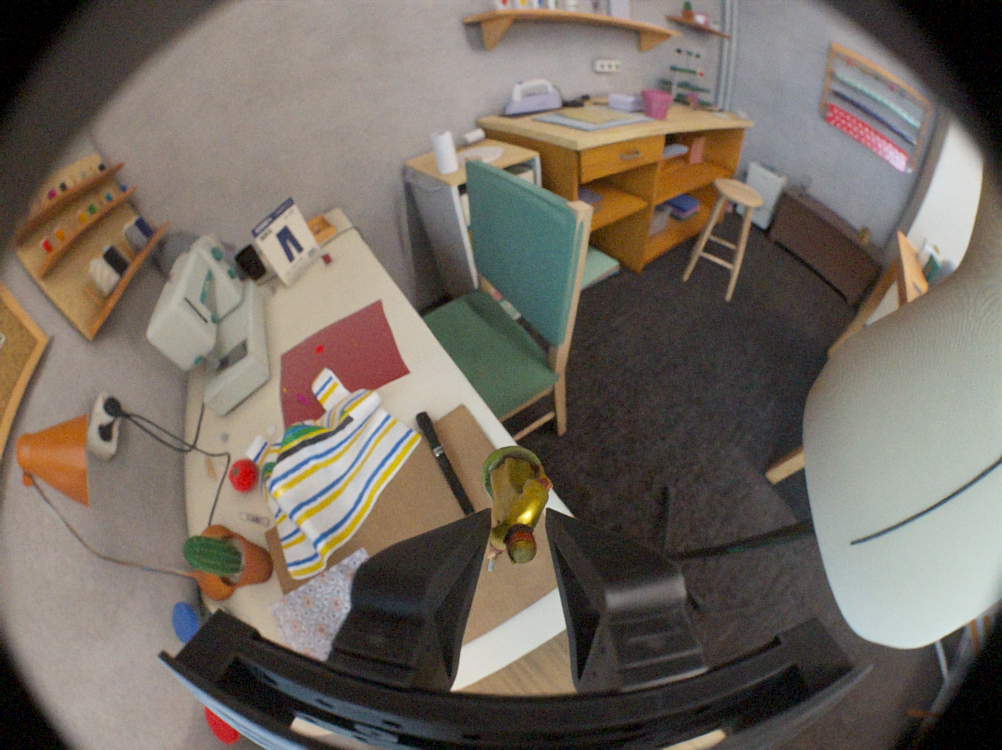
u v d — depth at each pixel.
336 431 0.416
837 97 0.660
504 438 0.464
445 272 1.497
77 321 0.264
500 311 0.972
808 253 1.463
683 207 1.718
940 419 0.059
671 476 1.069
